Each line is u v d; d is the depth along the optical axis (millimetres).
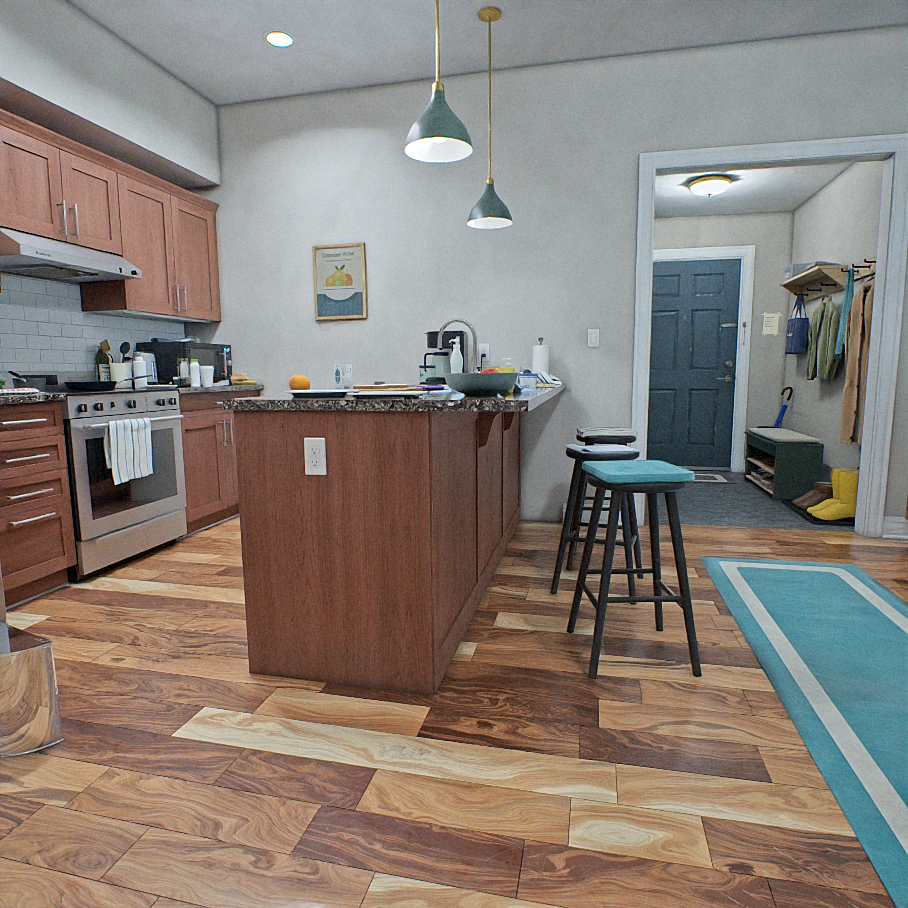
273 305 4196
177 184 4131
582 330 3741
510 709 1751
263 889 1136
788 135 3339
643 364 3674
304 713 1737
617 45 3365
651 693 1829
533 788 1415
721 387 5725
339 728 1662
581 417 3815
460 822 1308
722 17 3089
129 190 3421
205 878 1161
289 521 1862
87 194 3136
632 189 3565
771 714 1706
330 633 1883
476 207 3121
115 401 2956
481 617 2414
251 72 3636
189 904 1102
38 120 3043
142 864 1194
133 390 3063
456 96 3723
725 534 3597
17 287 3088
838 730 1619
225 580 2865
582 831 1278
